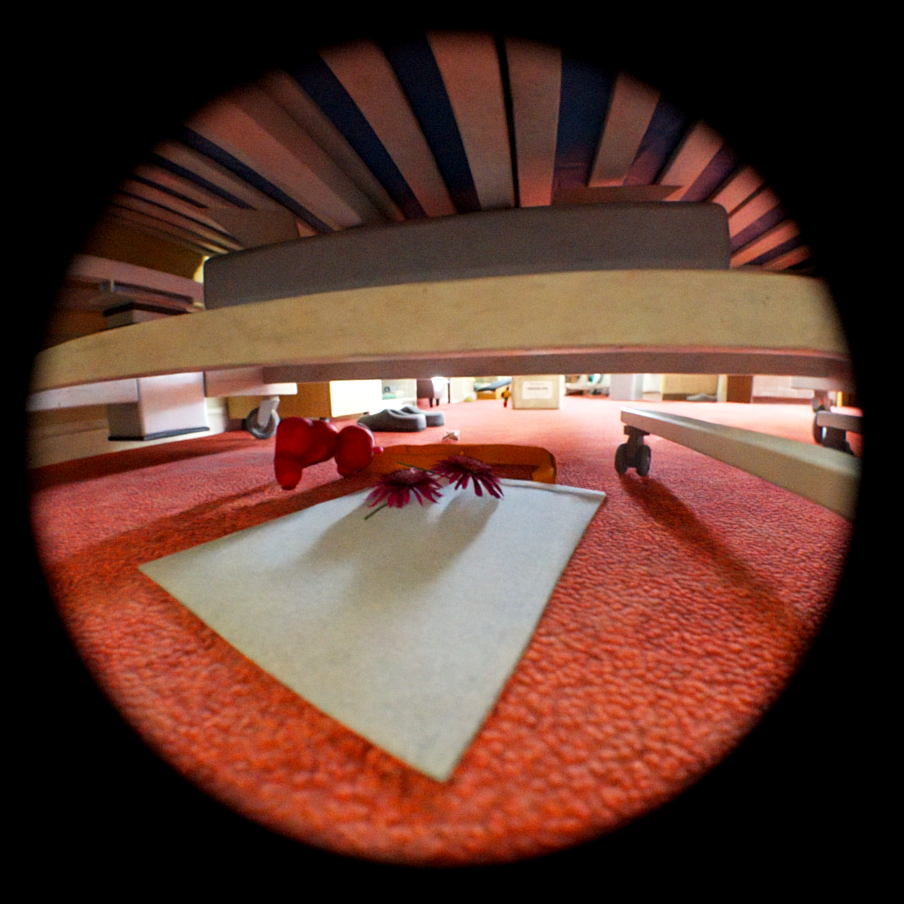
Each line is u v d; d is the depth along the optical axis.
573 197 0.476
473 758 0.129
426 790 0.116
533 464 0.638
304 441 0.506
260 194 0.540
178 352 0.305
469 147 0.318
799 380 0.778
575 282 0.228
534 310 0.236
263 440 1.080
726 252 0.373
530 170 0.444
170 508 0.439
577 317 0.231
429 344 0.255
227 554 0.297
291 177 0.352
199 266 1.095
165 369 0.312
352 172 0.440
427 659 0.178
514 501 0.423
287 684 0.165
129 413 0.639
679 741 0.125
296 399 1.285
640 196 0.456
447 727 0.140
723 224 0.367
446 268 0.445
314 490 0.518
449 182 0.499
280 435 0.501
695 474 0.551
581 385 4.568
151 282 0.667
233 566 0.275
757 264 0.767
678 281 0.214
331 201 0.412
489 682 0.164
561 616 0.219
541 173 0.450
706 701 0.143
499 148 0.319
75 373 0.345
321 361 0.294
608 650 0.186
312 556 0.290
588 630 0.204
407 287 0.252
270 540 0.325
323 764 0.125
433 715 0.146
